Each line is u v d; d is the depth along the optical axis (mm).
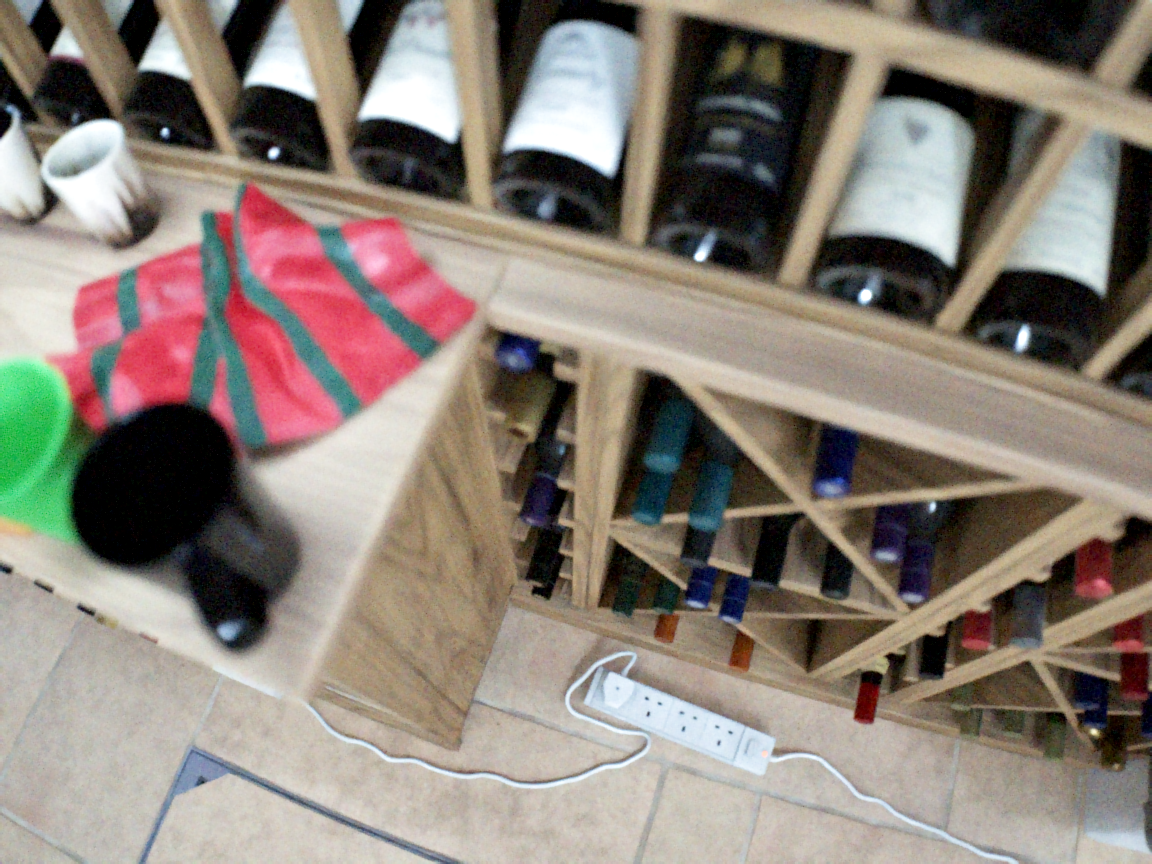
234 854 1048
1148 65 280
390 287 470
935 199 393
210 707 1163
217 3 490
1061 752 979
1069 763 1063
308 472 425
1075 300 381
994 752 1109
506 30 471
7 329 480
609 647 1214
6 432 362
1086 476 419
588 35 430
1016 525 571
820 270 426
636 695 1142
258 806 1085
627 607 1036
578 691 1179
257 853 1050
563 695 1176
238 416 407
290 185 523
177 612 384
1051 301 383
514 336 530
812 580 785
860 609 789
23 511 325
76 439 338
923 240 390
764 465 594
